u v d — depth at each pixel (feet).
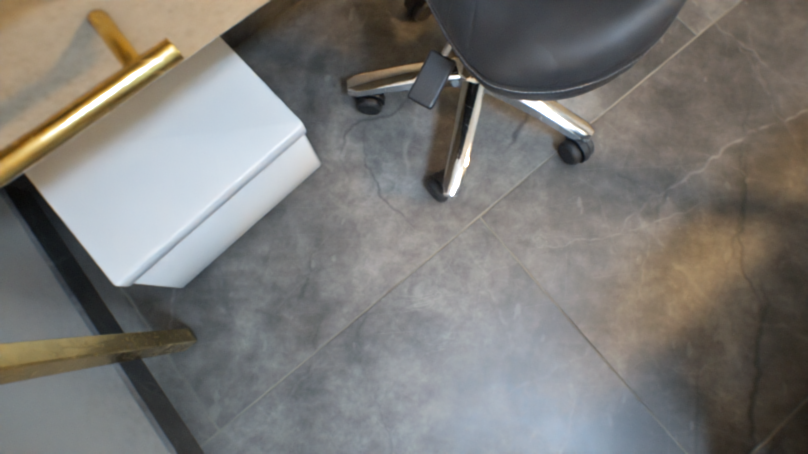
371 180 2.952
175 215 2.243
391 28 3.179
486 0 1.463
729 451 2.602
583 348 2.725
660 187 2.925
